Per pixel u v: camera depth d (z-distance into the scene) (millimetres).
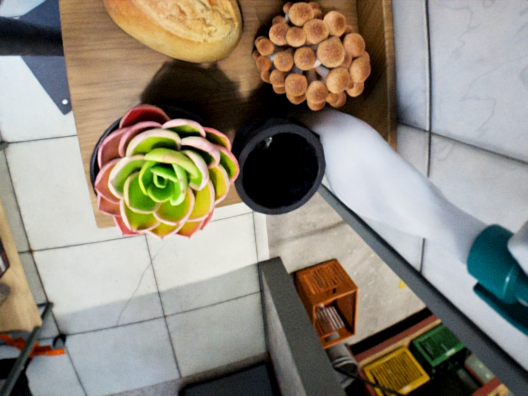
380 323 1572
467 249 105
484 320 180
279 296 1064
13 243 888
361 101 325
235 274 1262
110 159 160
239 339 1296
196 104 273
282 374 1046
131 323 1138
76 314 1067
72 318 1062
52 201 1025
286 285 1120
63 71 1004
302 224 1341
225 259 1243
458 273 208
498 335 167
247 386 1198
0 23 515
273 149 278
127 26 197
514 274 85
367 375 1320
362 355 1410
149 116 171
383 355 1426
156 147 166
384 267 1529
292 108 288
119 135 158
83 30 241
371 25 290
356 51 211
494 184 178
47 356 947
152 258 1149
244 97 285
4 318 871
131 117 164
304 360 779
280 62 207
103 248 1089
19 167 985
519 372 144
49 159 1016
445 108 221
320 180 208
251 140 191
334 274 1295
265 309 1313
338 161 190
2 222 864
